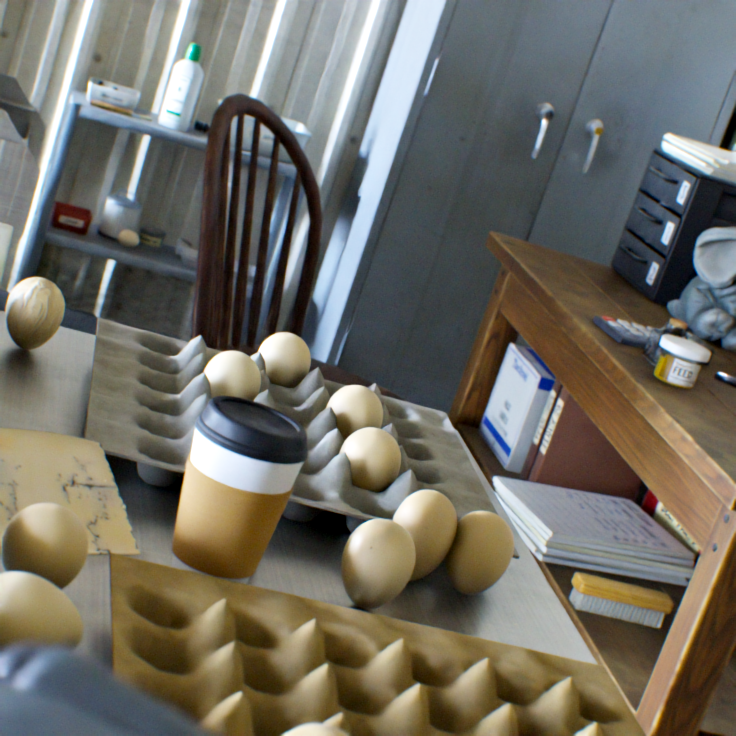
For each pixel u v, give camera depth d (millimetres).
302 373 1322
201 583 908
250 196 3008
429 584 1080
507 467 3015
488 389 3201
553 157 3982
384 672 861
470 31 3856
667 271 2991
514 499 2715
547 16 3873
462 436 3163
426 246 4004
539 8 3864
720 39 3954
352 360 4066
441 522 1048
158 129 4001
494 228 4016
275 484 926
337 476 1126
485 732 830
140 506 1050
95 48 4168
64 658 307
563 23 3884
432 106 3898
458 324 4079
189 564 941
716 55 3965
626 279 3172
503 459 3039
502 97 3917
